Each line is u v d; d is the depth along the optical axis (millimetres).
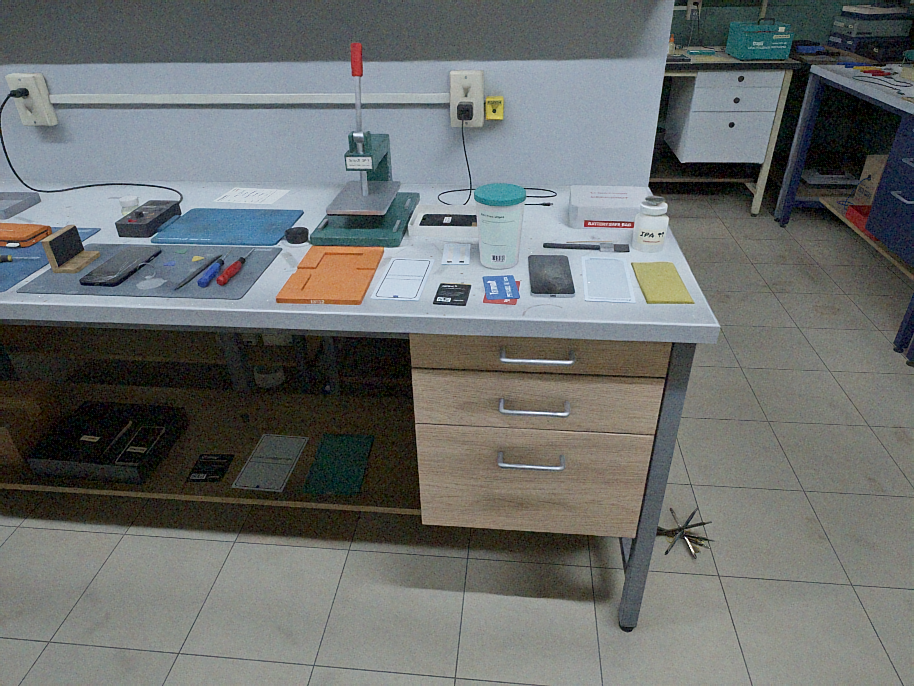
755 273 2860
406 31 1349
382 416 1770
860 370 2188
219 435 1713
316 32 1368
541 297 1005
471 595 1450
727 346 2338
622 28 1304
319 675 1296
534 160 1465
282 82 1431
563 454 1112
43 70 1472
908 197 2228
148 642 1366
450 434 1115
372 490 1524
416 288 1038
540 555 1543
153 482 1563
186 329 1064
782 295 2673
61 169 1599
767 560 1516
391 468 1589
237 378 1901
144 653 1345
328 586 1479
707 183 3979
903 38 3191
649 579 1477
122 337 2135
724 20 3522
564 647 1337
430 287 1044
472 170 1492
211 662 1324
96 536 1623
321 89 1430
